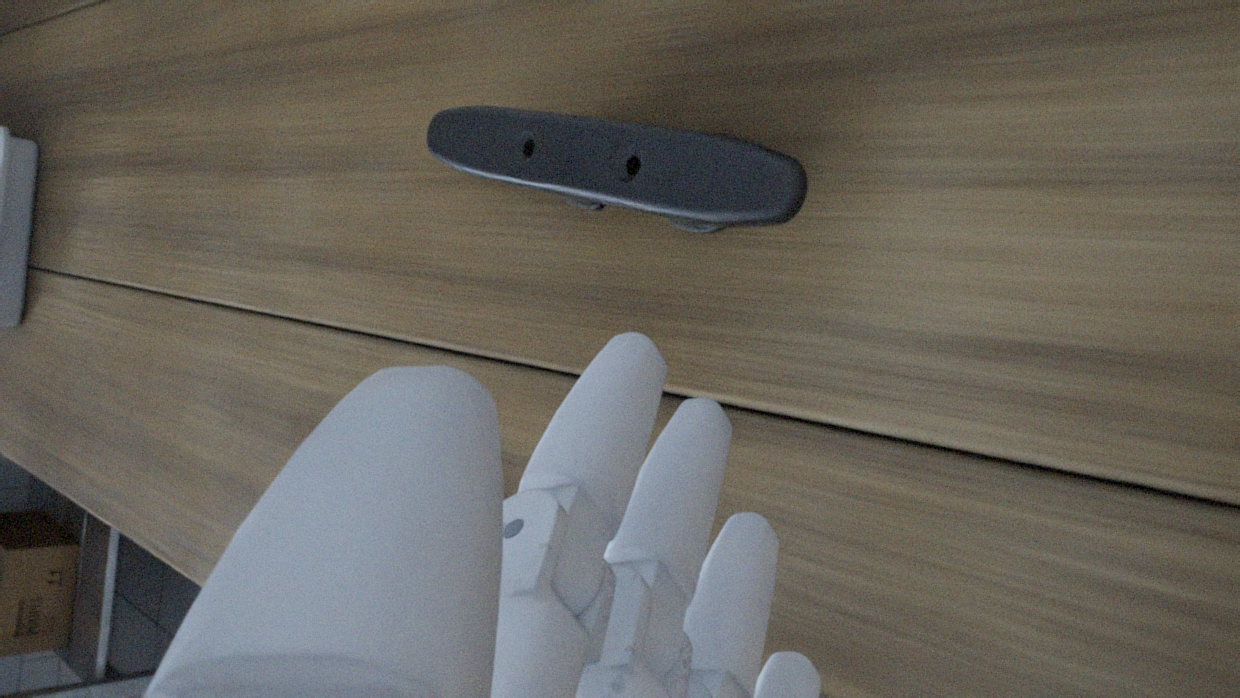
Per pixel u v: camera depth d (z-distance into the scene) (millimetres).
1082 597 204
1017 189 218
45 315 667
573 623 110
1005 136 220
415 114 380
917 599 228
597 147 266
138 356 553
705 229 274
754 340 264
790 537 253
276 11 463
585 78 315
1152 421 197
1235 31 190
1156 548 195
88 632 2343
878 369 238
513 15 342
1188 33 196
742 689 143
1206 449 190
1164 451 195
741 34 273
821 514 247
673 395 289
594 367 137
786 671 159
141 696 2724
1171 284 196
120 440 564
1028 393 214
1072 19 212
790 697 155
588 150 268
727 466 268
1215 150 192
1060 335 210
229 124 490
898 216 237
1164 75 199
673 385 283
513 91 340
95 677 2298
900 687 230
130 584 2822
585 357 308
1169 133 197
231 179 485
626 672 120
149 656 2703
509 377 333
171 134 539
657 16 295
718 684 139
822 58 255
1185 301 194
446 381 60
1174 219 196
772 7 266
